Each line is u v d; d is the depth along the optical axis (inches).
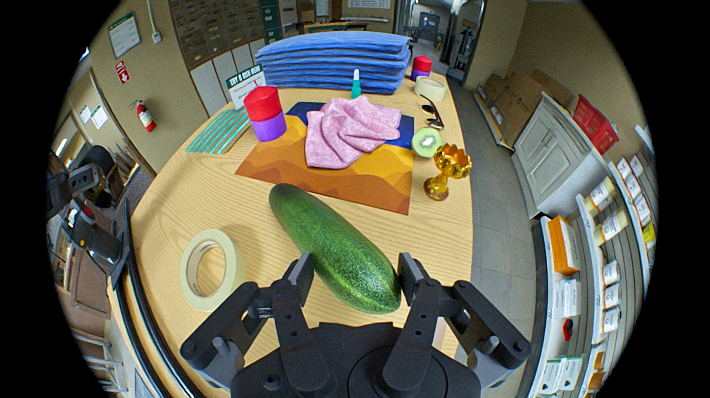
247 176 10.53
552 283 21.96
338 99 12.64
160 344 3.62
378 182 10.23
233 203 9.56
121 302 3.65
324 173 10.57
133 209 40.71
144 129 29.77
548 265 25.71
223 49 46.93
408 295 3.80
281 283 3.27
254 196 9.83
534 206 38.78
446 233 8.66
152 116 31.26
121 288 4.50
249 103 9.42
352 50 13.80
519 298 28.11
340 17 81.43
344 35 13.96
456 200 9.80
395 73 16.02
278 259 7.90
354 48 14.24
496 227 39.42
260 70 15.68
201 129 15.15
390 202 9.51
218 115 16.23
